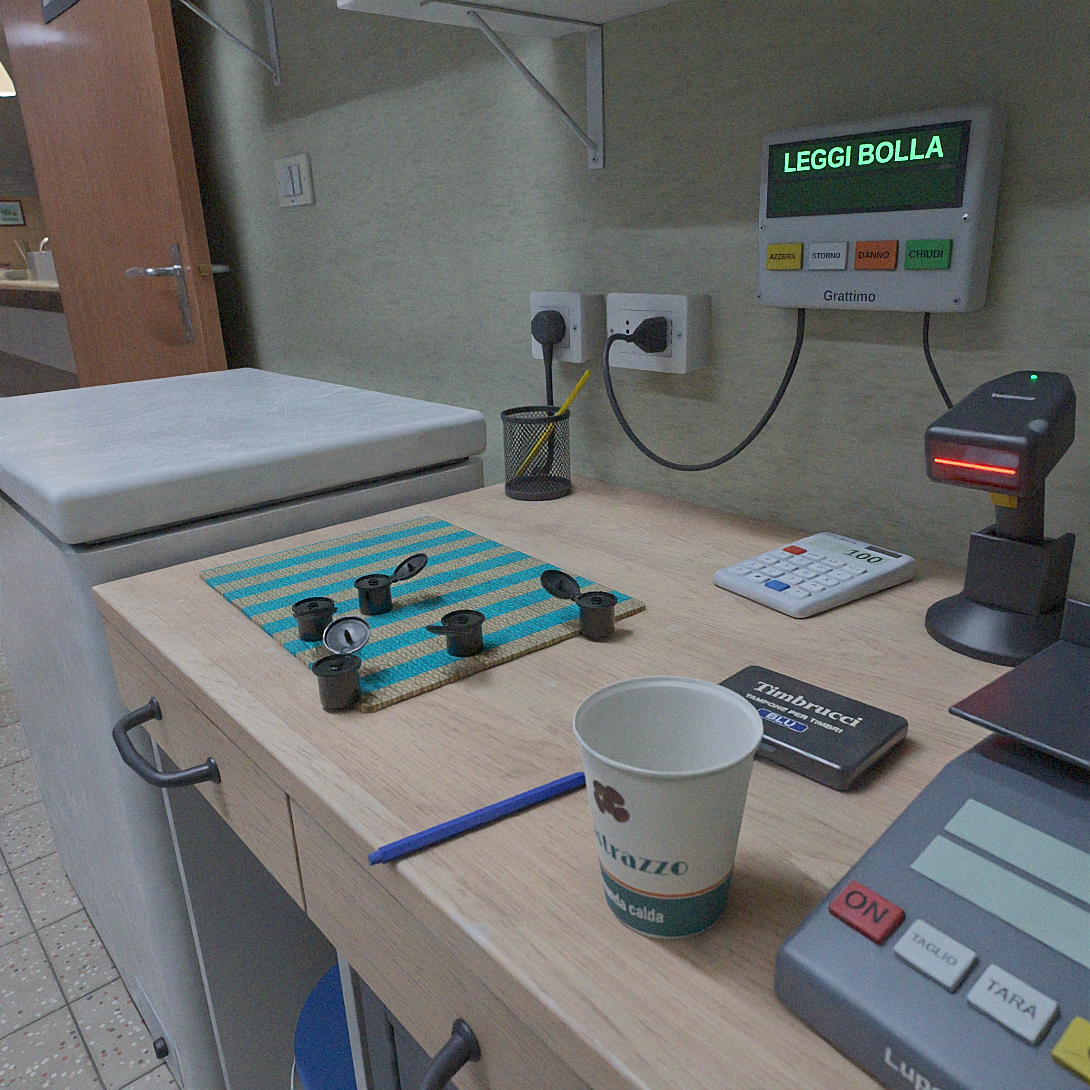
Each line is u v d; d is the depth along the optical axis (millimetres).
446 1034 442
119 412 1191
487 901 406
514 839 447
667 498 1018
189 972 1006
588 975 363
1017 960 310
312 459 959
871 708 525
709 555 832
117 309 1984
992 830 354
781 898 400
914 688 577
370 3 814
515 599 736
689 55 860
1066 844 340
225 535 914
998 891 332
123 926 1152
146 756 913
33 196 13463
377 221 1348
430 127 1194
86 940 1435
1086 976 299
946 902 335
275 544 914
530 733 543
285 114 1480
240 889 975
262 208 1628
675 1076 318
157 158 1623
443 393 1327
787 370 827
